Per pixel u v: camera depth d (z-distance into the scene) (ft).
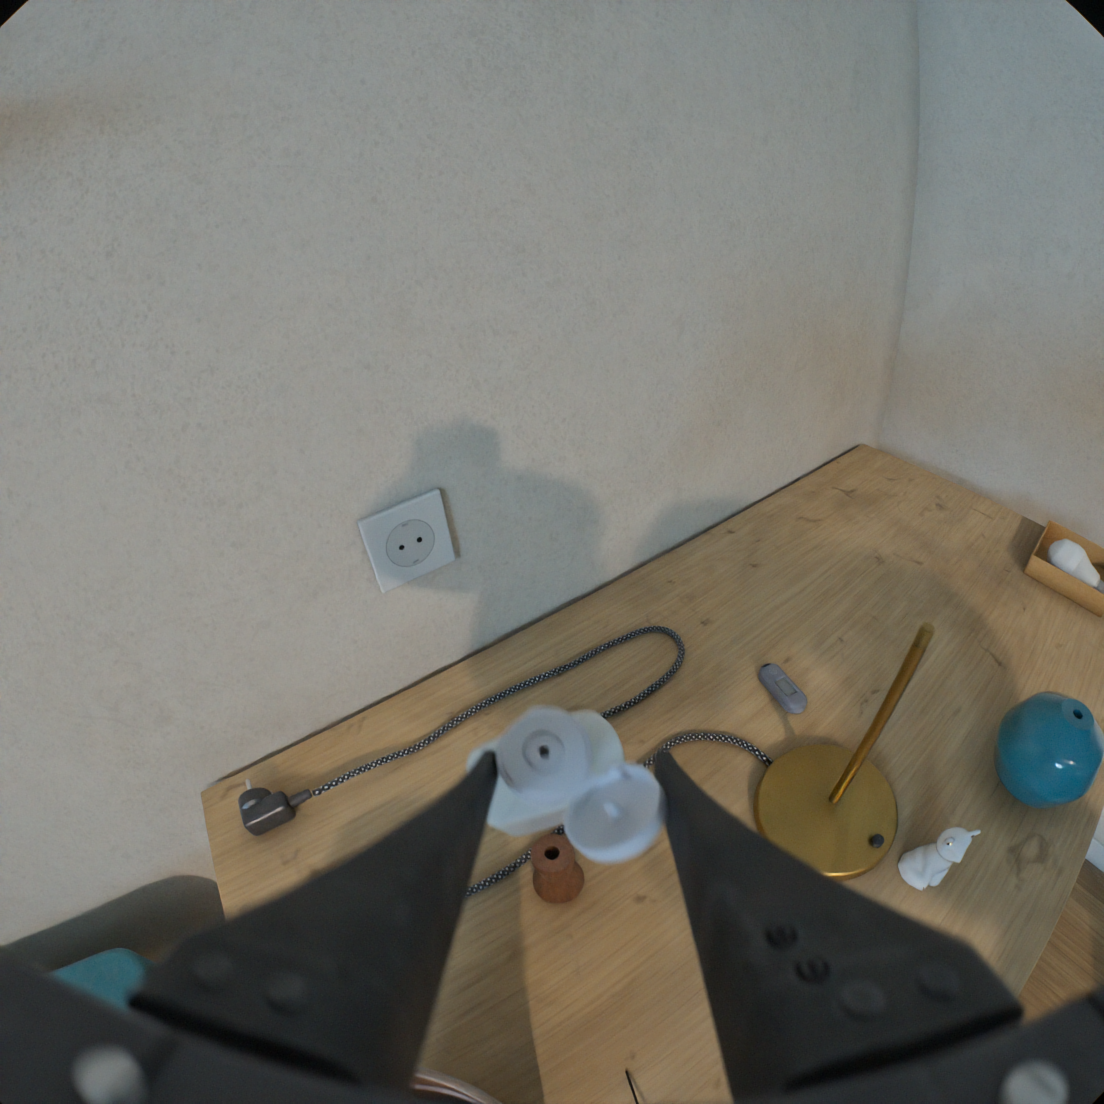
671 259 1.695
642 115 1.345
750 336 2.115
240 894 1.254
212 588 1.346
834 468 2.901
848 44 1.565
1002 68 1.492
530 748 0.392
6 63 0.440
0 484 0.878
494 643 2.110
